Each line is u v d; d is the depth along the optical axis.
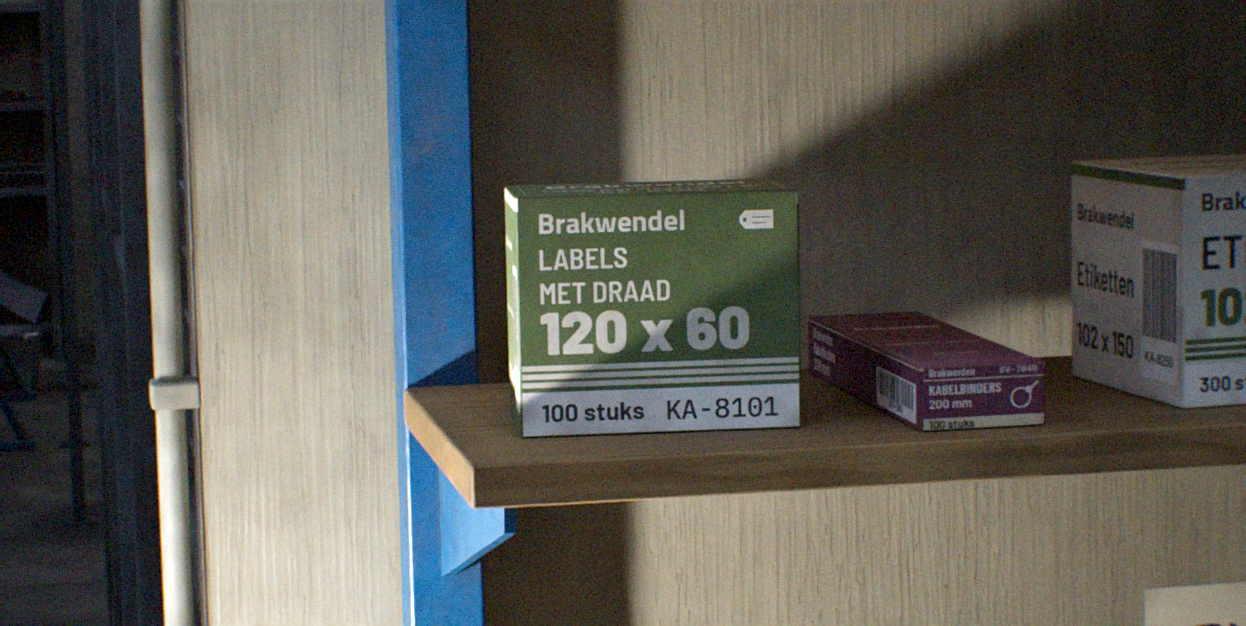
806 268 1.565
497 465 1.254
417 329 1.483
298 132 1.503
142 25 1.528
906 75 1.563
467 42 1.471
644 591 1.569
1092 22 1.581
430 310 1.483
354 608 1.539
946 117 1.571
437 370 1.488
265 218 1.505
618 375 1.318
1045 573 1.614
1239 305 1.363
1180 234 1.353
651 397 1.321
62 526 8.280
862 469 1.287
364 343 1.523
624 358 1.317
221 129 1.495
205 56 1.489
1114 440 1.309
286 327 1.514
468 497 1.261
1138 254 1.395
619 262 1.312
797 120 1.554
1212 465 1.320
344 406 1.525
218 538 1.520
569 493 1.262
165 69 1.528
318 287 1.514
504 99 1.522
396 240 1.487
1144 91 1.591
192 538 2.024
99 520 8.360
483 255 1.530
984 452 1.297
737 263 1.318
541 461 1.259
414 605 1.500
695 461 1.271
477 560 1.504
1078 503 1.613
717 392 1.324
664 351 1.319
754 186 1.336
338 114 1.506
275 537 1.526
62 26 8.112
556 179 1.532
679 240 1.314
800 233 1.562
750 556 1.579
